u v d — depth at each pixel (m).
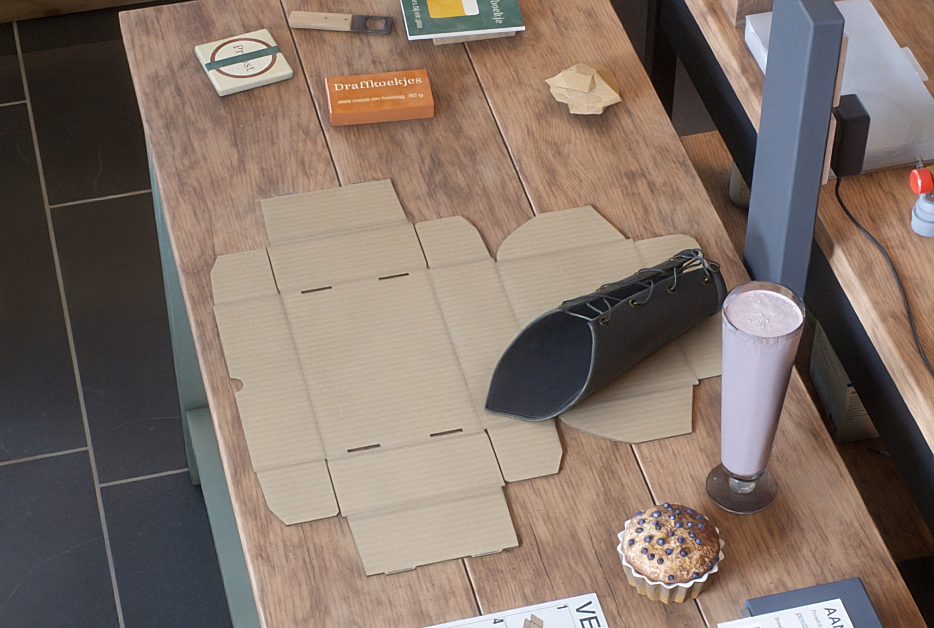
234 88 2.576
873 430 2.632
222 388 2.238
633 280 2.240
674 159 2.501
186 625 3.024
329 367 2.256
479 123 2.546
